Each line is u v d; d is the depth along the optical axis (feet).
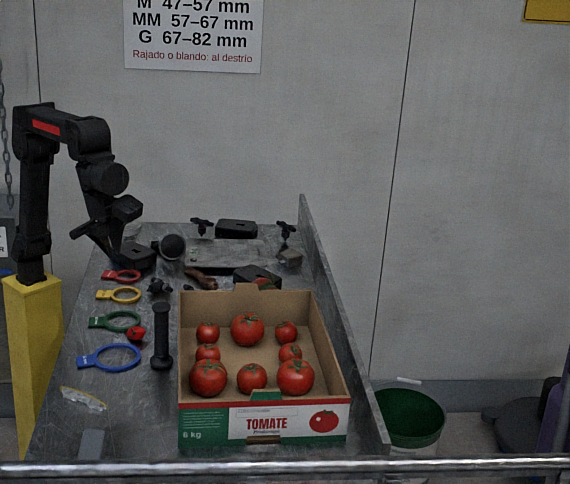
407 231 8.427
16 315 5.833
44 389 6.089
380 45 7.562
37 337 5.874
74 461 2.680
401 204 8.287
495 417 8.818
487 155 8.155
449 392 9.358
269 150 7.887
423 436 7.738
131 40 7.293
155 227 7.040
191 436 4.164
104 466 2.674
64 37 7.228
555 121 8.076
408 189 8.223
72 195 7.870
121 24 7.233
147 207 8.006
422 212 8.351
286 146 7.888
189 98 7.584
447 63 7.704
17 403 6.260
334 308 5.249
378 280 8.642
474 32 7.604
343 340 4.906
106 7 7.157
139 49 7.335
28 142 5.100
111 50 7.320
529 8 7.551
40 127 4.924
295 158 7.951
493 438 9.063
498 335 9.112
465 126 7.997
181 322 5.335
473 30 7.595
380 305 8.778
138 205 4.613
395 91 7.768
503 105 7.945
